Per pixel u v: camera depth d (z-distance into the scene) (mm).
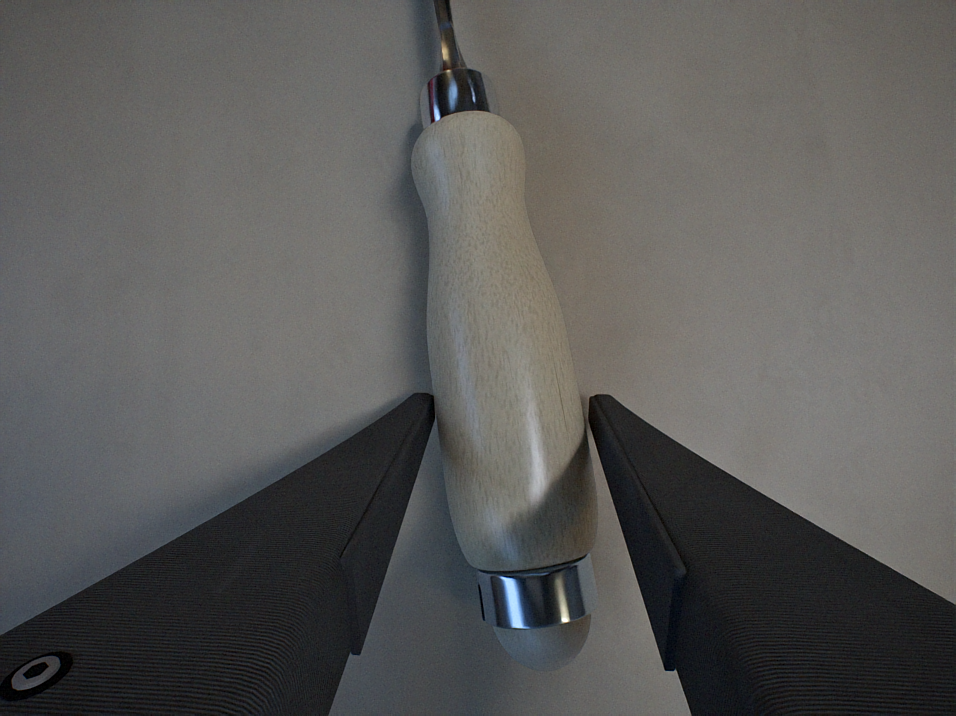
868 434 112
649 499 67
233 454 127
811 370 116
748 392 116
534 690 111
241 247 137
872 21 128
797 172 124
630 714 108
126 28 154
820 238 121
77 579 126
